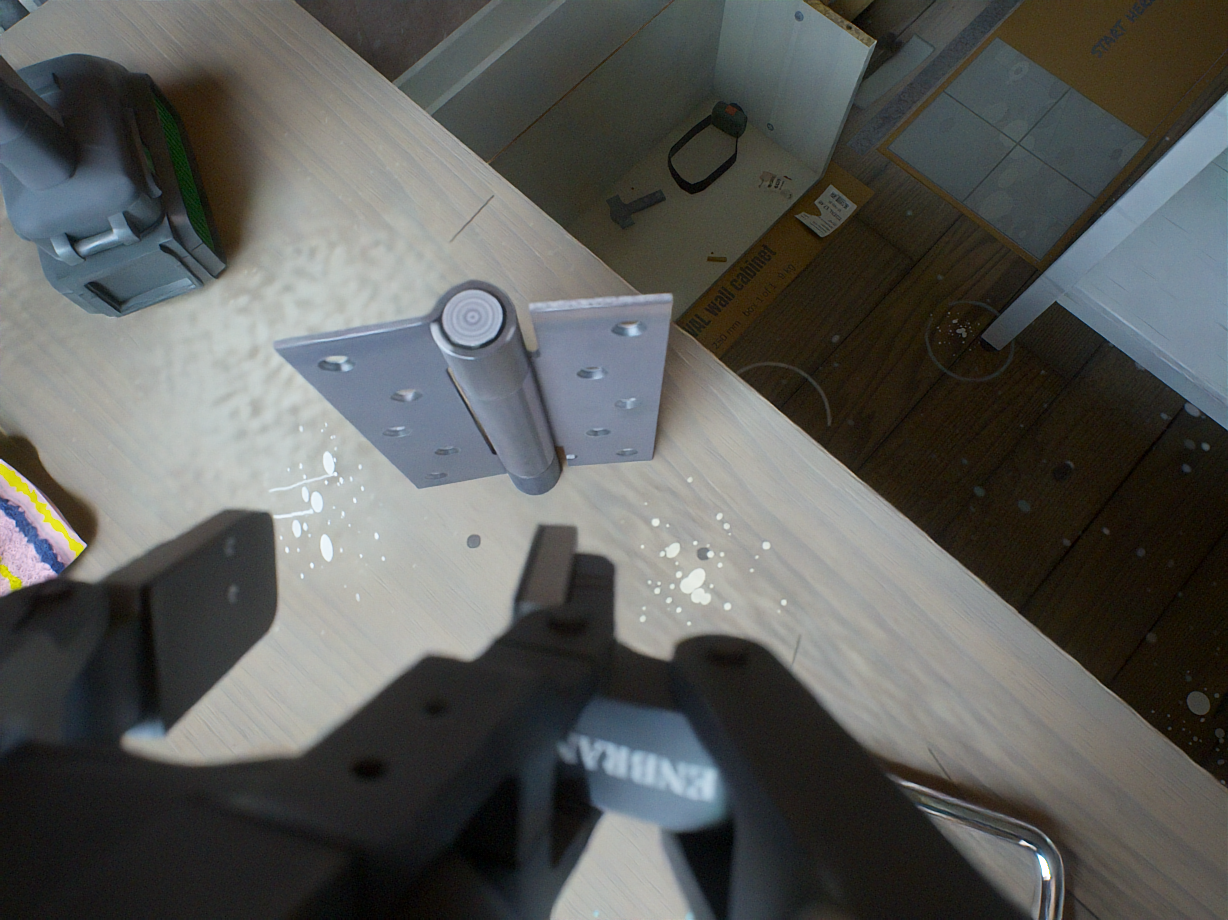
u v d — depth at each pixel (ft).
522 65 3.692
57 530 1.106
